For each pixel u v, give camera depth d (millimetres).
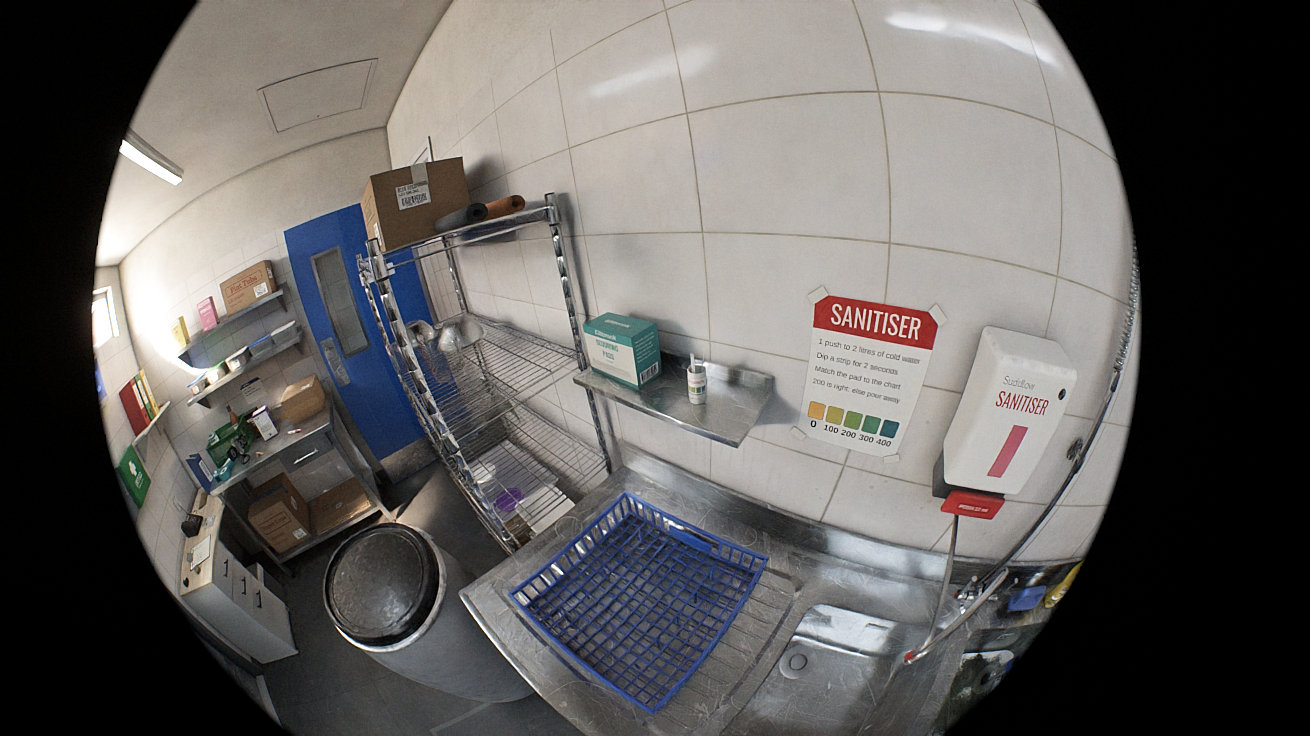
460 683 444
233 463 833
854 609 370
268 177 1140
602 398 930
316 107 952
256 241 1174
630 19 423
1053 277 127
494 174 896
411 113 1277
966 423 238
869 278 359
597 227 688
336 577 476
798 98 329
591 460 1157
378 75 1024
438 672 405
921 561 341
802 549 565
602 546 707
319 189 1477
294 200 1348
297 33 391
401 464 2057
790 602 457
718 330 575
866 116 277
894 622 287
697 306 589
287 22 303
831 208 365
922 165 250
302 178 1355
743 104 386
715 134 437
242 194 1001
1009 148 136
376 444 1902
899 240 311
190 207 629
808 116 332
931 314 301
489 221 609
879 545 421
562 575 624
